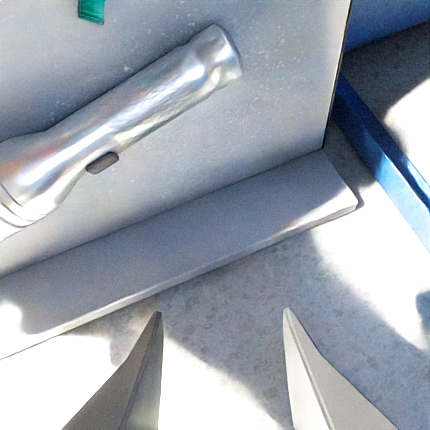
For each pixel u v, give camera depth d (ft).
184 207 1.164
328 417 0.346
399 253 1.112
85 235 1.119
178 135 0.928
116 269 1.101
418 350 1.000
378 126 1.269
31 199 0.706
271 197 1.150
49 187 0.713
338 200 1.124
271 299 1.092
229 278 1.130
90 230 1.108
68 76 0.700
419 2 1.350
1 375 1.077
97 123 0.694
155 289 1.084
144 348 0.438
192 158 1.017
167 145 0.942
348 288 1.084
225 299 1.105
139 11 0.653
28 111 0.727
